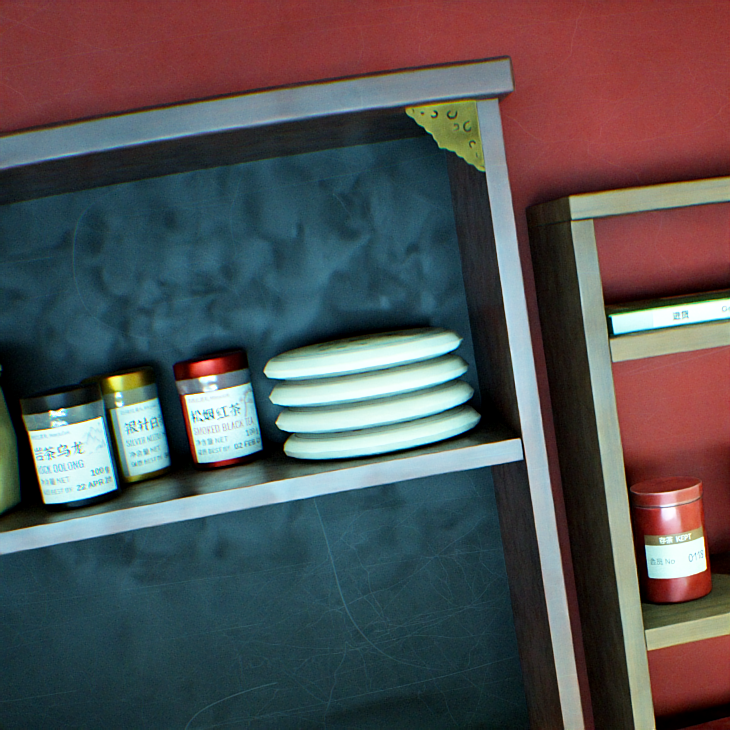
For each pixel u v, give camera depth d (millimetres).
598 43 1252
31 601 1264
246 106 936
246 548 1299
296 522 1304
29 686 1285
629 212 1084
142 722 1321
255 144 1062
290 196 1219
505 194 1020
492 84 972
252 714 1345
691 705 1464
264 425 1271
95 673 1297
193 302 1225
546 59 1246
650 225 1313
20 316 1191
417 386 1086
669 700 1457
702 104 1291
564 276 1146
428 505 1329
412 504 1325
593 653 1361
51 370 1211
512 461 1084
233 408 1154
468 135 1001
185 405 1154
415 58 1219
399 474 1065
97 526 1022
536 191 1279
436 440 1101
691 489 1230
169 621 1301
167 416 1248
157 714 1323
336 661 1350
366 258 1251
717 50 1279
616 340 1114
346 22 1195
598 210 1076
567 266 1125
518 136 1260
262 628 1324
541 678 1242
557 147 1271
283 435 1278
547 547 1105
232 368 1148
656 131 1288
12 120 1150
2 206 1160
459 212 1213
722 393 1376
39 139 909
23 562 1252
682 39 1268
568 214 1080
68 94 1156
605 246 1308
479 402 1313
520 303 1046
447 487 1328
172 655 1310
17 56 1136
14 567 1251
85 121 913
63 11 1134
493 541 1354
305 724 1361
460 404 1190
